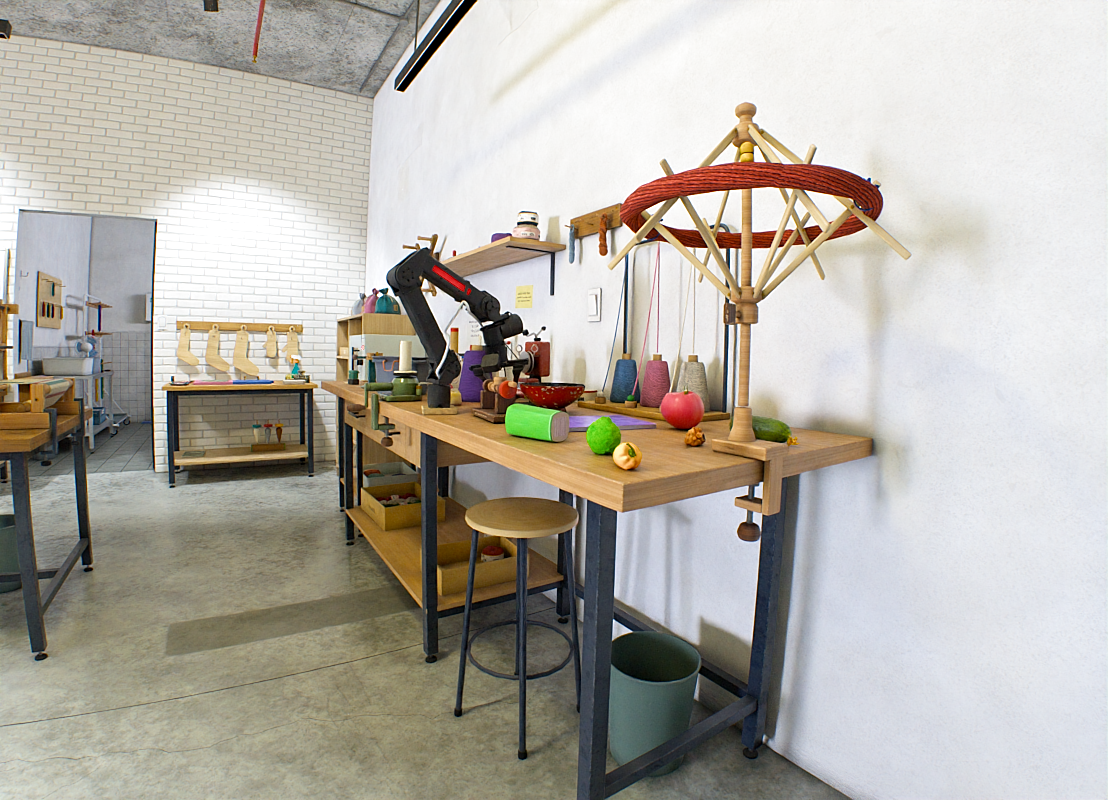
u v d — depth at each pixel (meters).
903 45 0.978
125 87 3.574
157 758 1.084
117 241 6.096
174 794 0.986
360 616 1.908
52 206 3.366
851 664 1.081
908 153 0.989
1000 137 0.843
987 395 0.880
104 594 1.861
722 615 1.393
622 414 1.436
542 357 1.574
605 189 1.827
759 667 1.197
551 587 1.887
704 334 1.461
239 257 4.149
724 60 1.378
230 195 4.080
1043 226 0.795
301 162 4.383
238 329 4.156
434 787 1.108
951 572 0.921
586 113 1.917
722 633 1.391
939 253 0.949
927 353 0.973
